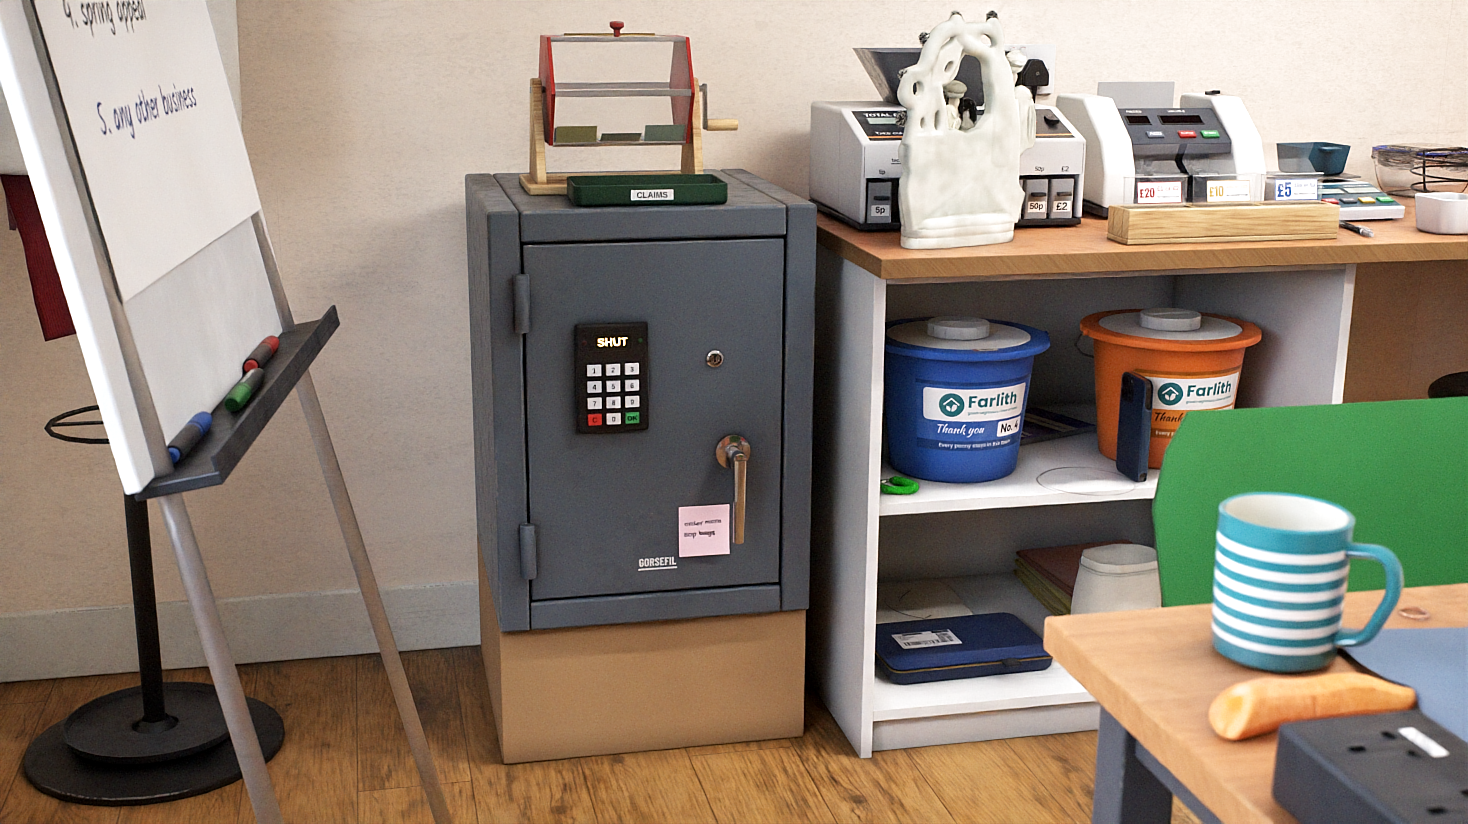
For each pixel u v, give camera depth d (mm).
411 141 2712
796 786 2436
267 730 2571
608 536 2420
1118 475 2595
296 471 2809
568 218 2287
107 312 1358
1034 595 2978
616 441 2386
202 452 1450
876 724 2537
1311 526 1075
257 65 2631
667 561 2450
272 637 2854
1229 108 2732
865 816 2350
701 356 2381
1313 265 2478
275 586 2851
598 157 2785
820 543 2689
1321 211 2452
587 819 2336
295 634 2862
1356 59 3041
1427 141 3115
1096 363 2672
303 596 2848
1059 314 2989
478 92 2715
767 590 2495
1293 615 1021
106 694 2614
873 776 2468
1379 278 3167
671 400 2388
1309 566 1012
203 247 1648
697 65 2782
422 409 2829
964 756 2533
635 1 2733
